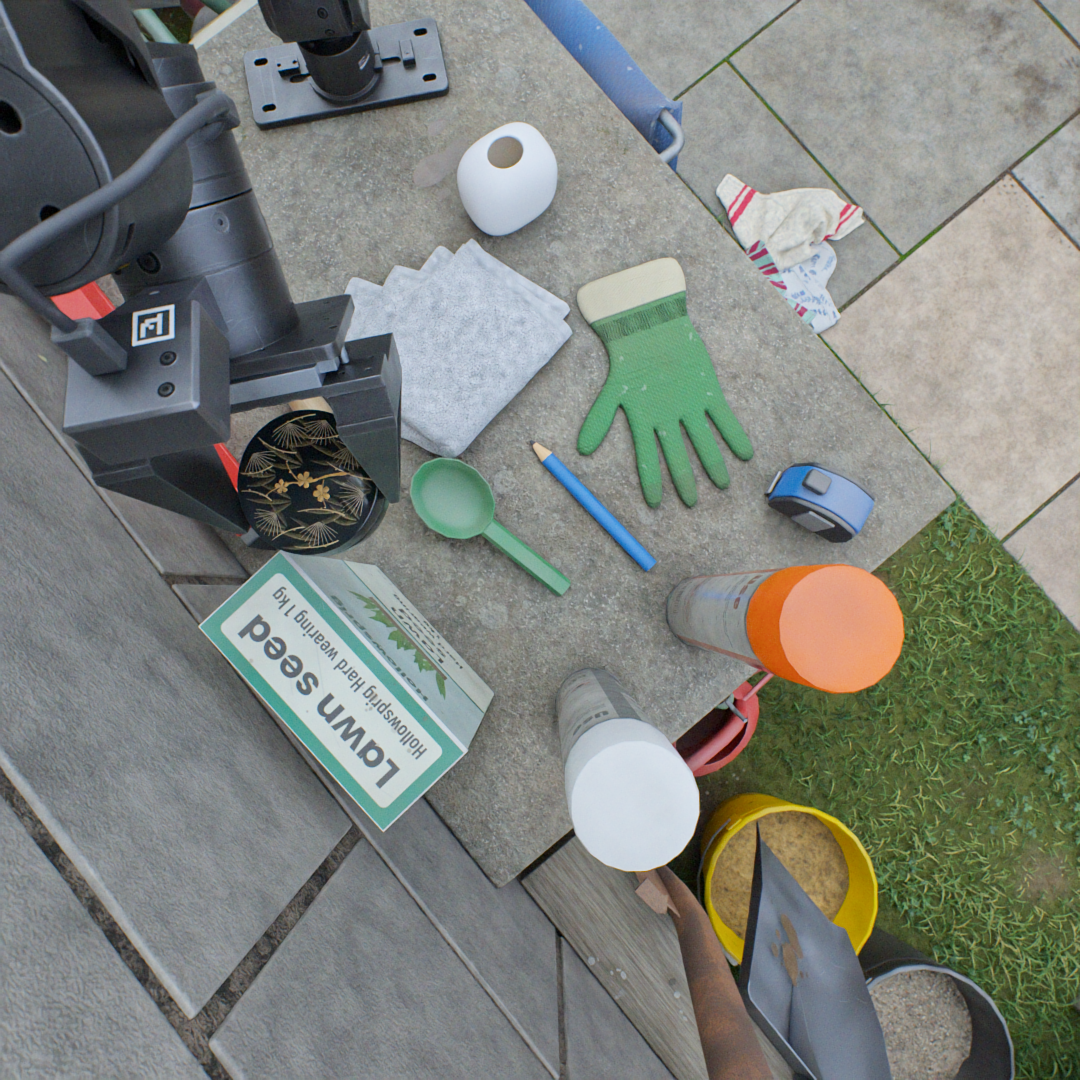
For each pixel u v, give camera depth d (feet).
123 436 0.696
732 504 2.086
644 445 2.072
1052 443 4.630
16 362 1.738
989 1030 3.761
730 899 3.920
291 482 1.215
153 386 0.685
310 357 0.890
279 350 0.895
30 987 0.706
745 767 4.465
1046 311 4.703
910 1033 3.865
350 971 1.163
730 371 2.119
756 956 2.470
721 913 3.908
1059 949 4.311
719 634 1.456
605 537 2.078
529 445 2.101
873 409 2.108
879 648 1.075
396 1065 1.096
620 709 1.330
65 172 0.569
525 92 2.192
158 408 0.675
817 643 1.076
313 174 2.171
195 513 1.110
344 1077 0.983
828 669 1.072
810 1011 2.506
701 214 2.159
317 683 1.302
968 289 4.716
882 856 4.420
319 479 1.211
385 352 1.035
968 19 4.871
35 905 0.772
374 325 2.051
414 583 2.068
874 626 1.078
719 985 1.520
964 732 4.481
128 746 1.085
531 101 2.189
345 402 0.942
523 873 2.262
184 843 1.039
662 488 2.090
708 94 4.827
